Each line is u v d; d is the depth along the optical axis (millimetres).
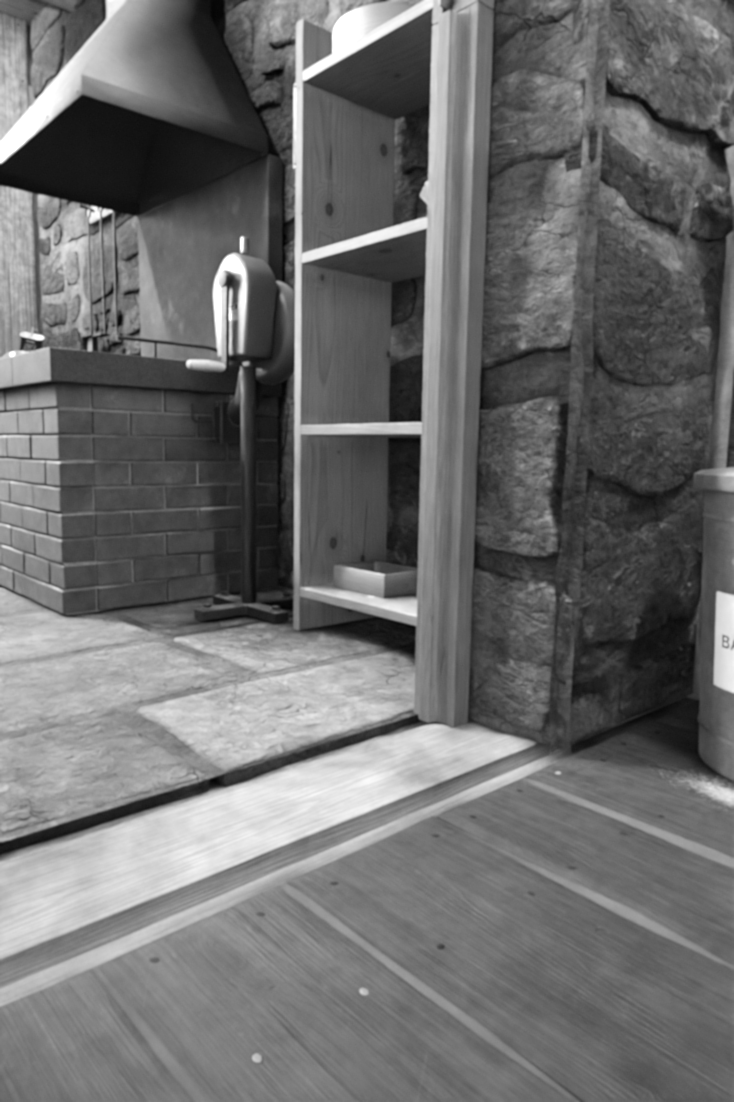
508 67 1245
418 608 1407
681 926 809
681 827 1022
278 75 2510
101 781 1128
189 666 1734
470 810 1059
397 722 1437
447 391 1314
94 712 1428
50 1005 677
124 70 2162
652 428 1338
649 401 1339
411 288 2108
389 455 2245
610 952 764
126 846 944
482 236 1272
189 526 2427
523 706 1299
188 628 2084
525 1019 672
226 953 752
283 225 2534
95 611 2259
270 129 2544
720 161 1437
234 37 2642
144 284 3137
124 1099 581
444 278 1285
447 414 1318
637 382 1295
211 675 1666
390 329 2165
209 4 2611
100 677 1637
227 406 2363
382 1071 613
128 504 2284
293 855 966
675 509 1452
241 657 1802
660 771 1198
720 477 1123
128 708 1453
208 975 720
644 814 1057
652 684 1451
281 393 2576
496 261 1277
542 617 1261
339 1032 653
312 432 1958
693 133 1331
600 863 929
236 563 2561
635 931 797
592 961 750
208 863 909
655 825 1031
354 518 2154
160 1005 681
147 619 2189
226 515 2512
